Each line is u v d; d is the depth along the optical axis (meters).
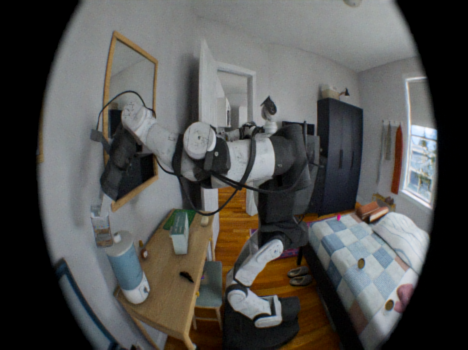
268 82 2.596
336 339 0.543
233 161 0.331
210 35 1.817
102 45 0.306
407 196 1.027
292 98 2.637
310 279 1.242
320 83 2.564
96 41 0.258
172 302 0.451
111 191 0.271
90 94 0.310
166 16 0.839
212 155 0.310
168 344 0.640
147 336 0.435
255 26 1.973
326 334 0.642
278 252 0.626
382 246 0.703
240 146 0.347
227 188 4.065
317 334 0.685
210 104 1.651
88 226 0.306
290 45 2.411
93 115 0.351
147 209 0.842
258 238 0.720
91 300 0.194
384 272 0.470
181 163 0.323
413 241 0.328
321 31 1.663
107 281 0.344
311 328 0.765
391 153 1.567
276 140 0.374
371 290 0.436
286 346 0.684
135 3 0.427
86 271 0.228
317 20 1.445
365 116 2.402
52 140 0.121
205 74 1.356
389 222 0.758
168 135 0.336
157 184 1.005
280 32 2.045
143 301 0.400
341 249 0.923
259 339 0.690
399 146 1.271
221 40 1.933
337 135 2.249
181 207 1.508
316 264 1.114
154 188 0.956
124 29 0.426
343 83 2.529
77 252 0.205
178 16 1.060
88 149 0.336
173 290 0.511
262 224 0.637
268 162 0.354
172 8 0.898
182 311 0.425
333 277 0.840
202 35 1.748
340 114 2.185
